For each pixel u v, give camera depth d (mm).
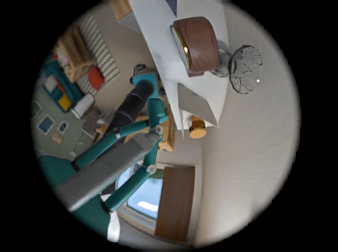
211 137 481
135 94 421
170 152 1021
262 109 54
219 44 86
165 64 178
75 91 751
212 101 254
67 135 732
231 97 180
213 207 127
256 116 75
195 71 97
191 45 52
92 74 612
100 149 53
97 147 50
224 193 121
